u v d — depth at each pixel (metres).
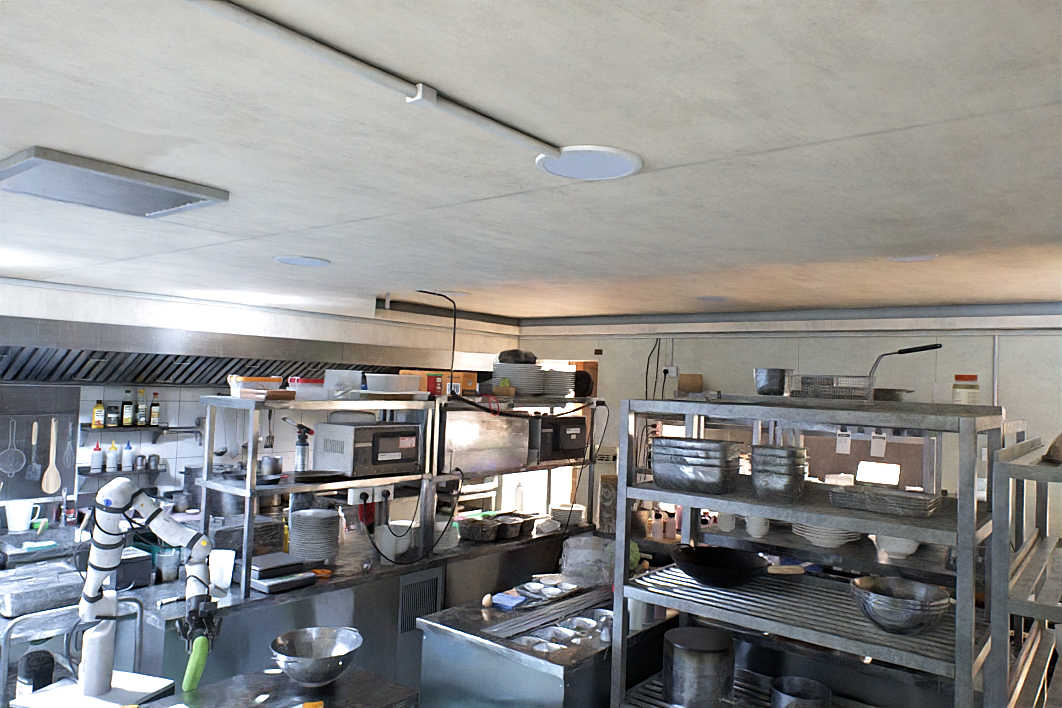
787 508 2.363
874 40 0.880
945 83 0.993
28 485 4.536
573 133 1.248
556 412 7.344
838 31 0.862
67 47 0.985
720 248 2.219
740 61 0.950
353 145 1.359
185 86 1.106
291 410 5.958
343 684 2.357
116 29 0.927
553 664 2.597
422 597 4.152
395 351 5.634
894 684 2.662
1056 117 1.097
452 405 7.277
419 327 5.813
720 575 2.649
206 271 3.183
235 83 1.087
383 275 3.096
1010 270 3.267
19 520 4.331
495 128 1.190
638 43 0.911
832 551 2.885
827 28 0.855
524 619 3.121
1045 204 1.584
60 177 1.599
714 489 2.591
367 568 3.749
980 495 4.120
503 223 1.983
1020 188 1.471
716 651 2.652
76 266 3.182
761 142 1.257
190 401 5.318
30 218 2.162
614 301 5.069
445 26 0.886
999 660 1.999
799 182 1.488
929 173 1.395
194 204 1.793
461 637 2.876
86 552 4.103
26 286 3.760
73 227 2.278
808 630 2.296
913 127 1.160
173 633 2.927
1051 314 4.270
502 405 6.872
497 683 2.760
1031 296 4.055
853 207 1.671
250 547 3.220
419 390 4.390
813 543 3.003
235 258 2.783
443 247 2.381
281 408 3.323
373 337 5.482
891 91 1.026
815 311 5.109
